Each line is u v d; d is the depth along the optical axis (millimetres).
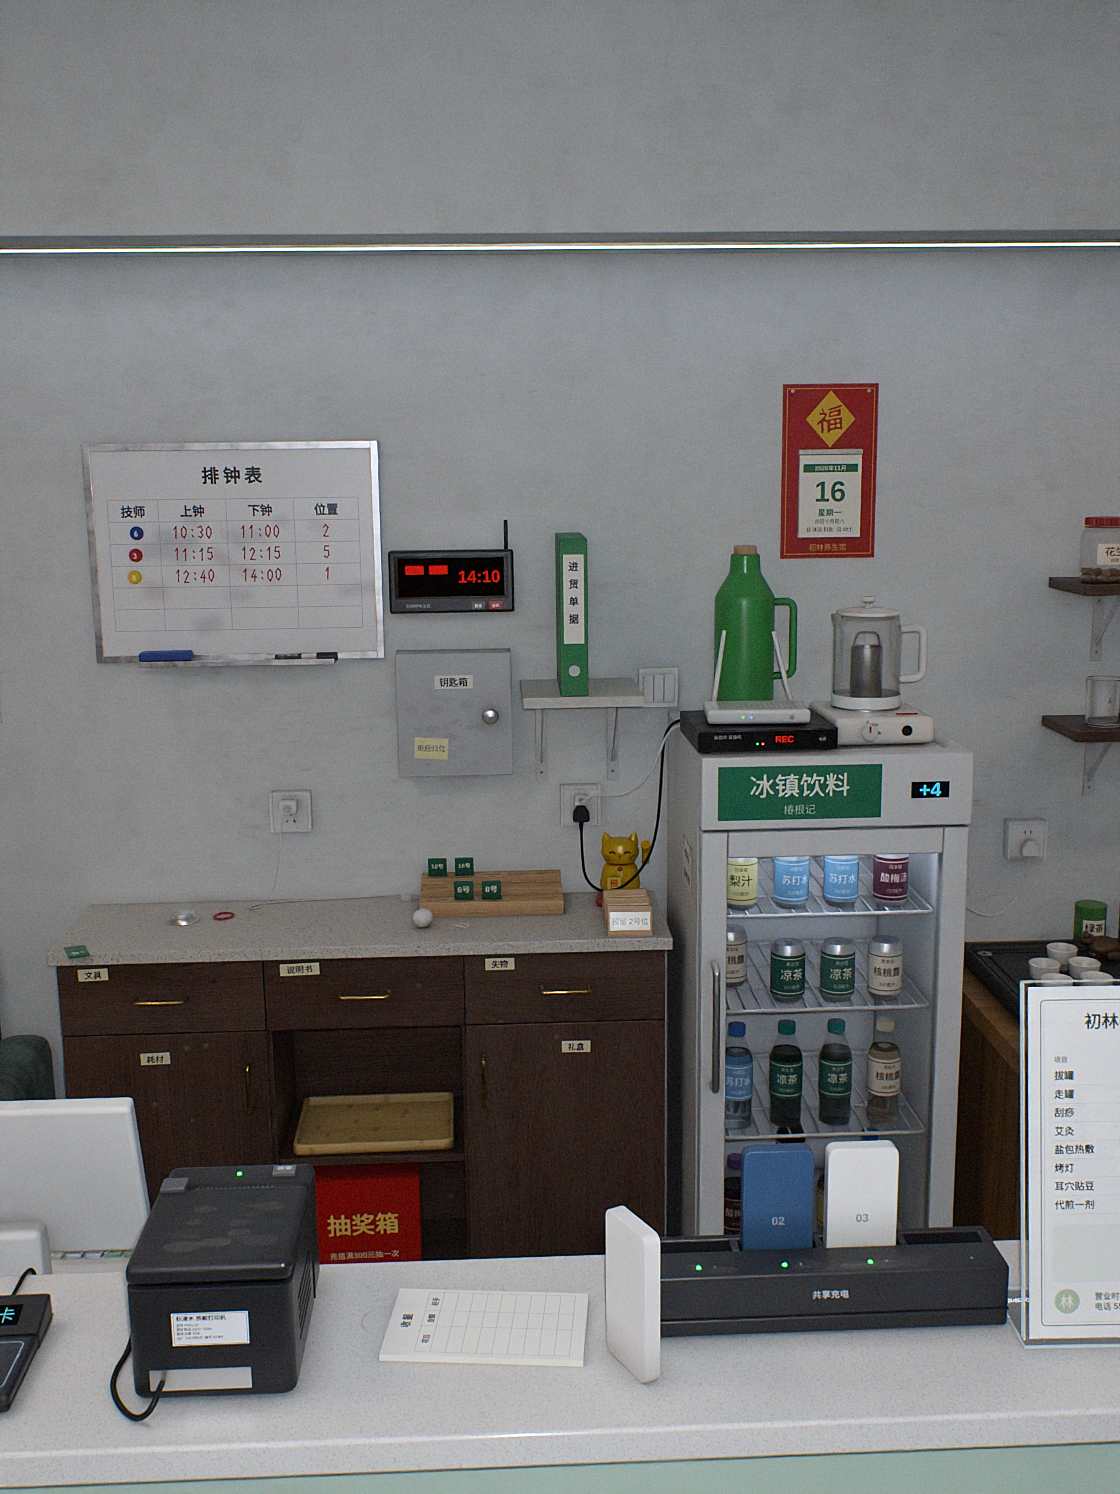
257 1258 1176
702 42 2675
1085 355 3102
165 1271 1168
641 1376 1205
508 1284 1355
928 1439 1165
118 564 3080
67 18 2619
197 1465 1140
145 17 2625
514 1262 1391
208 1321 1177
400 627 3143
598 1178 3050
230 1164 3007
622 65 2676
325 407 3051
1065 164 2744
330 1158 3047
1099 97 2724
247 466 3055
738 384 3080
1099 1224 1250
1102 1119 1247
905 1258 1281
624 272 3028
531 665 3171
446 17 2647
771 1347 1254
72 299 2989
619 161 2707
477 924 3046
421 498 3095
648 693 3177
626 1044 2997
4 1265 1539
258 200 2691
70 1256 1685
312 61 2651
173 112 2656
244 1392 1191
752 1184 1290
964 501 3148
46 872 3208
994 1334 1269
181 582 3093
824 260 3041
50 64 2632
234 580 3097
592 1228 3070
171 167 2674
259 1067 2971
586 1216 3064
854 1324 1271
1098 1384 1199
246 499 3067
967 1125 3052
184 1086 2971
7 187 2667
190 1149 2997
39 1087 3134
